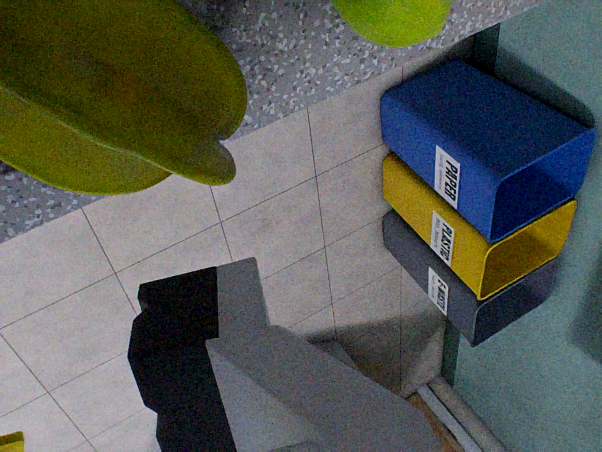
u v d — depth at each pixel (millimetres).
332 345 2254
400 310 2410
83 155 222
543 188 1578
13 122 203
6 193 271
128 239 1495
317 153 1657
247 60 295
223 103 241
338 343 2278
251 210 1655
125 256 1522
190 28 213
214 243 1657
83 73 193
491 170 1362
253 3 279
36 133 209
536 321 2051
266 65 302
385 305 2327
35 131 208
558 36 1441
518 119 1474
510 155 1386
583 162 1500
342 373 52
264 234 1739
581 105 1471
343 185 1790
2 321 1445
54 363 1613
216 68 228
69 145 216
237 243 1703
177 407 64
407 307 2425
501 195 1579
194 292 69
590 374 1913
